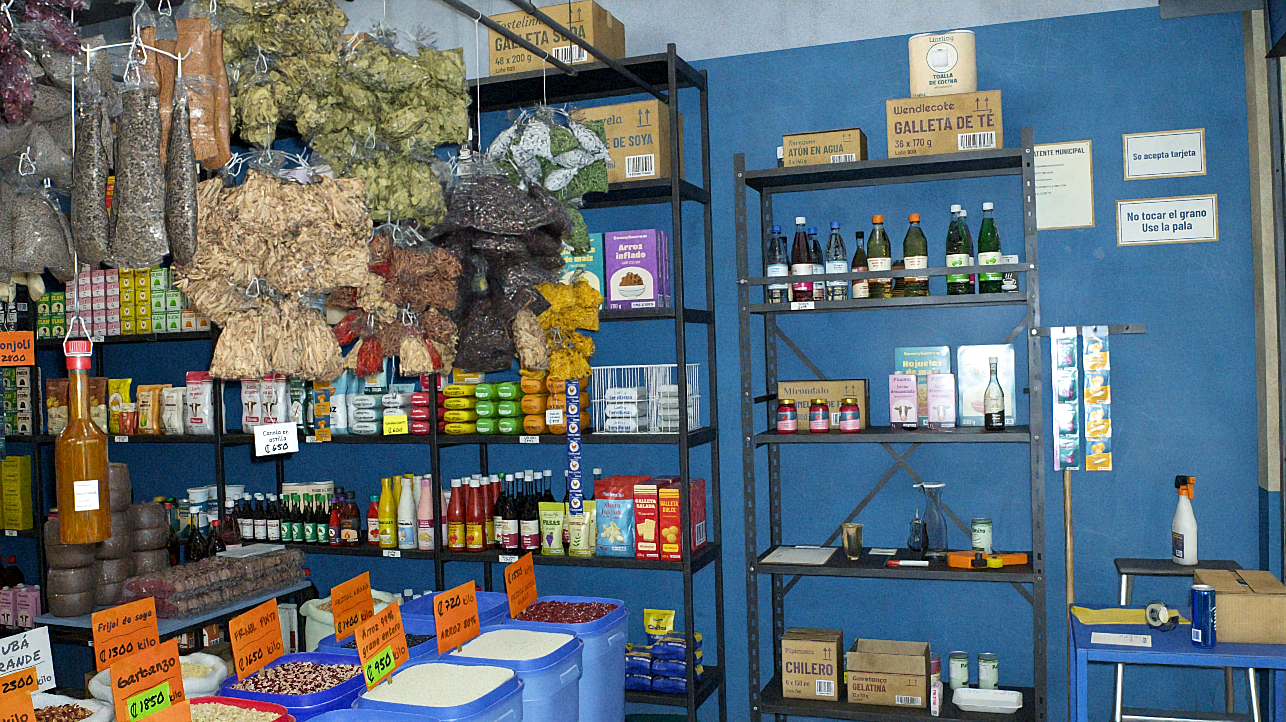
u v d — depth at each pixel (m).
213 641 4.335
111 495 3.441
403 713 2.312
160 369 4.884
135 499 4.954
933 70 3.400
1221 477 3.375
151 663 2.308
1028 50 3.556
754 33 3.883
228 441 4.235
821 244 3.814
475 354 2.963
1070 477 3.473
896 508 3.739
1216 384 3.376
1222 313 3.366
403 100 2.407
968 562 3.308
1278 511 3.187
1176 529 3.125
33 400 4.614
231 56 2.015
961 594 3.666
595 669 3.095
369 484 4.493
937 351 3.576
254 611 2.665
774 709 3.484
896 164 3.317
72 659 5.124
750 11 3.887
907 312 3.714
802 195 3.834
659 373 3.752
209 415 4.316
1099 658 2.489
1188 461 3.409
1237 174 3.342
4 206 1.710
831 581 3.823
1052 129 3.536
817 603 3.842
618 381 4.093
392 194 2.421
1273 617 2.450
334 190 2.043
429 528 3.951
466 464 4.329
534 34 3.776
